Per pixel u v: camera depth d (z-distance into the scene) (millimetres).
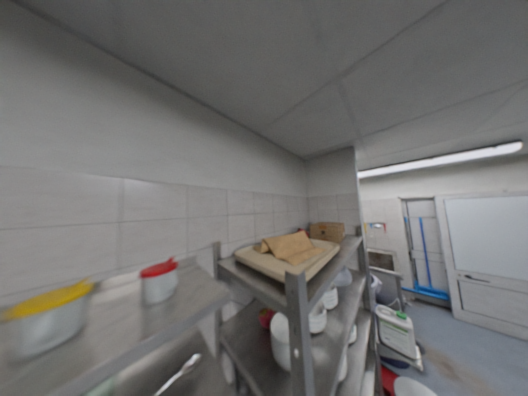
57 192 314
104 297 320
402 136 936
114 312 270
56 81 327
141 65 432
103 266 353
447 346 1298
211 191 593
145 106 450
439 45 404
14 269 270
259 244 702
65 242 315
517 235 1369
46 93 315
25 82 297
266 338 487
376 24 353
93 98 367
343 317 569
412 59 441
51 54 325
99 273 347
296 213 1128
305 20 341
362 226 1007
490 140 1041
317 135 886
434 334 1421
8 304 262
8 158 276
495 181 1499
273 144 976
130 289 350
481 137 988
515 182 1419
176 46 386
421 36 381
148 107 455
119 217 382
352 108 652
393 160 1433
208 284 362
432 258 1874
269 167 915
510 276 1388
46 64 319
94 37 360
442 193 1760
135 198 411
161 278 403
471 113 718
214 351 537
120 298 314
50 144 313
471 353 1231
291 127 789
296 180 1183
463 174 1648
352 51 413
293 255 510
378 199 2230
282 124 758
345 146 1062
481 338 1363
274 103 606
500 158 1478
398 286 1433
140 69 442
